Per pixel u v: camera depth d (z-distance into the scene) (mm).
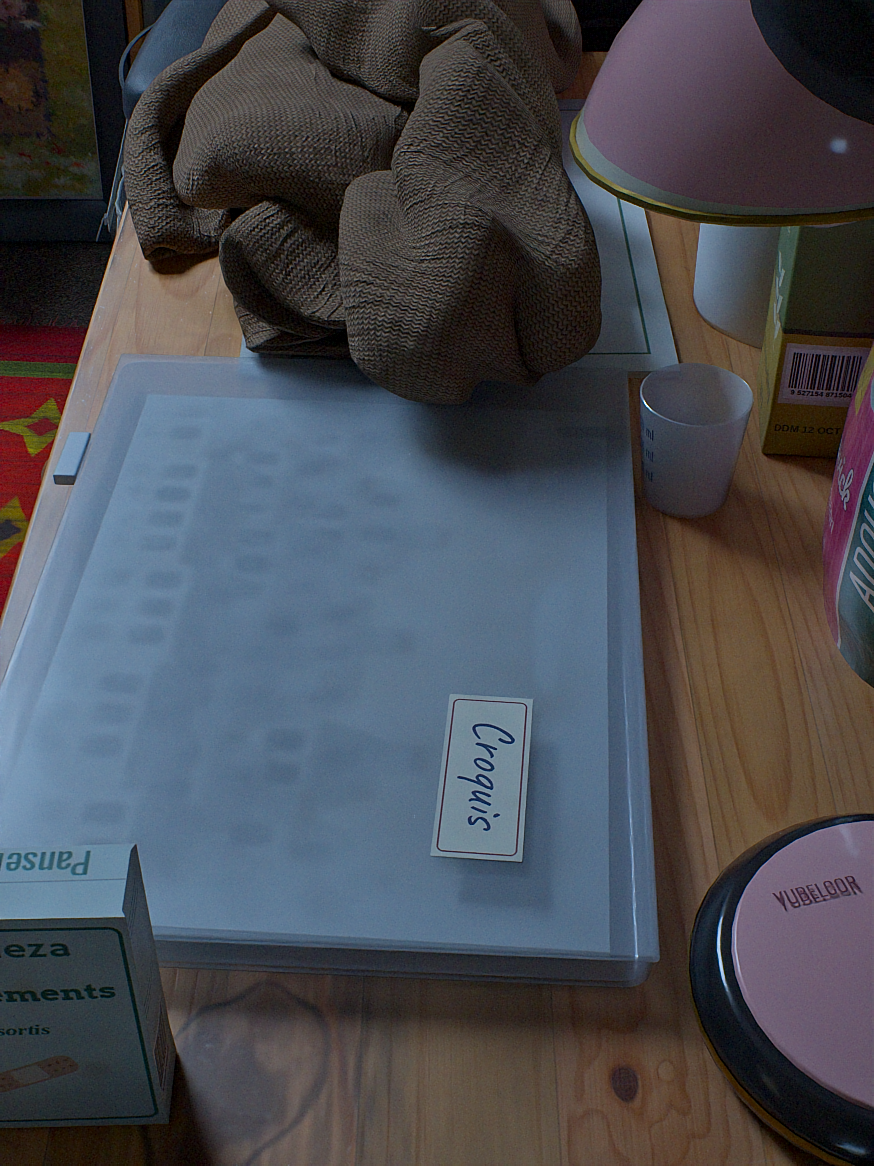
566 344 703
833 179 416
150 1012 463
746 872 532
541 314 701
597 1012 518
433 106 731
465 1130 487
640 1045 509
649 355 793
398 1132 487
